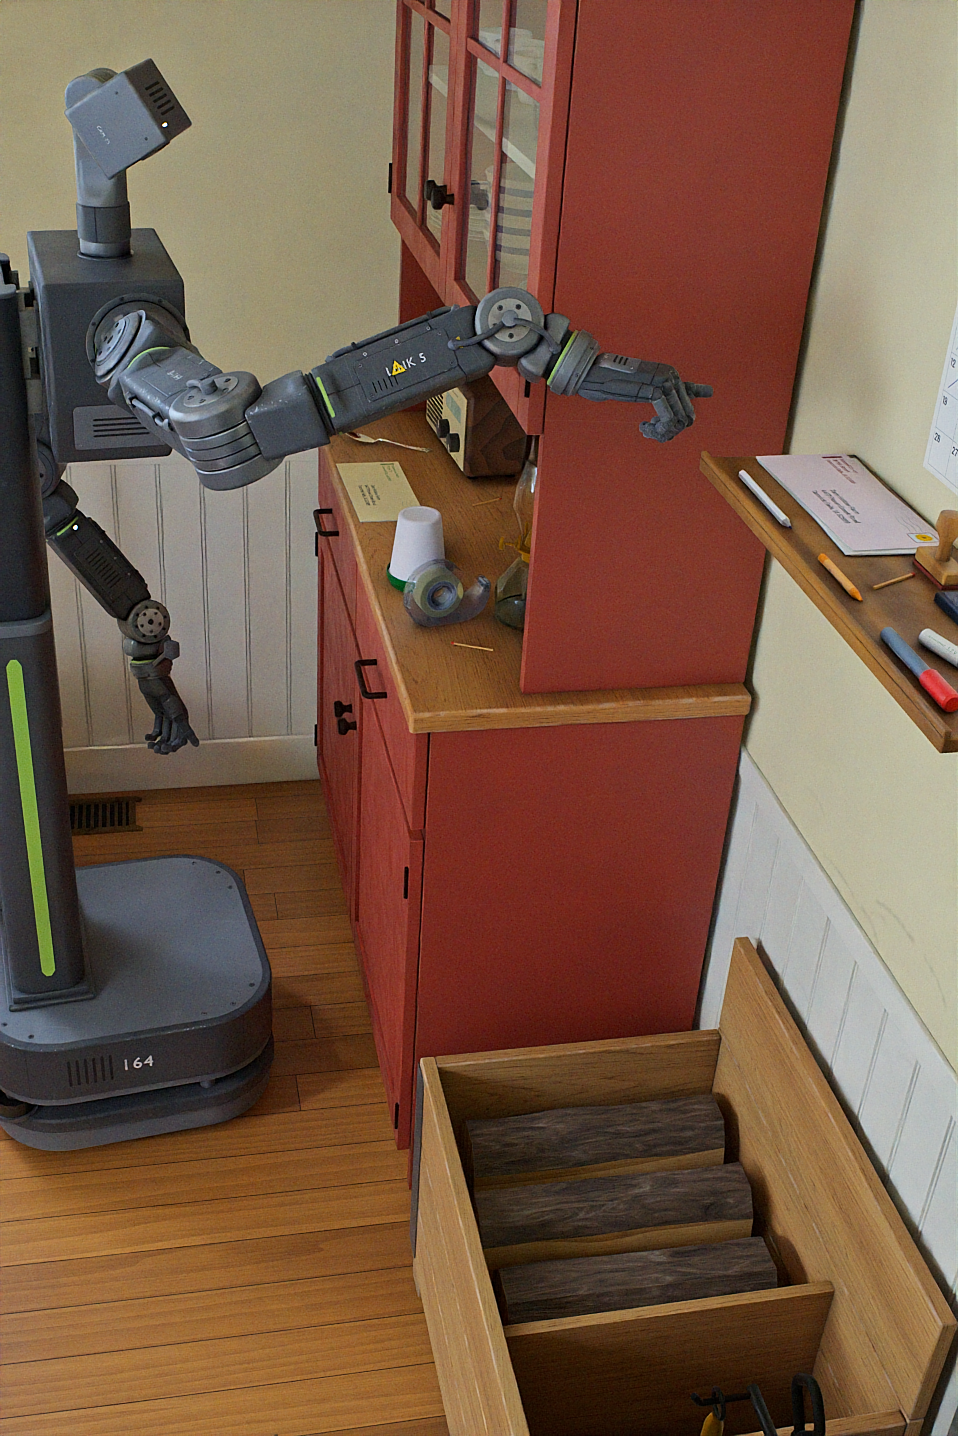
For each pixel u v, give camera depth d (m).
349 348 1.473
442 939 2.104
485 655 2.031
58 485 2.243
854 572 1.414
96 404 1.847
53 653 2.047
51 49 2.488
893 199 1.562
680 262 1.696
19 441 1.876
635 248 1.678
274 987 2.731
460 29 2.001
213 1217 2.281
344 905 2.945
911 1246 1.600
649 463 1.816
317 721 3.152
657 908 2.153
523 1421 1.576
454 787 1.977
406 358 1.463
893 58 1.543
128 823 3.132
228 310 2.768
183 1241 2.239
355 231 2.740
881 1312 1.647
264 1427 1.988
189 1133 2.422
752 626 1.965
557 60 1.562
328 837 3.133
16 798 2.107
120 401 1.691
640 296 1.708
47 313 1.773
